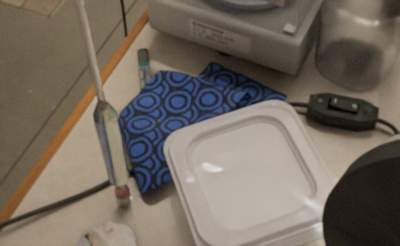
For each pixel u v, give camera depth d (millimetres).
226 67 655
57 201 553
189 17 631
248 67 654
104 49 1808
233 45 632
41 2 1940
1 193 1518
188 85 623
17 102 1693
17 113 1670
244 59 661
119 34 1845
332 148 589
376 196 161
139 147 575
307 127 604
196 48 673
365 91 631
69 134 606
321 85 637
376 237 173
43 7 1926
